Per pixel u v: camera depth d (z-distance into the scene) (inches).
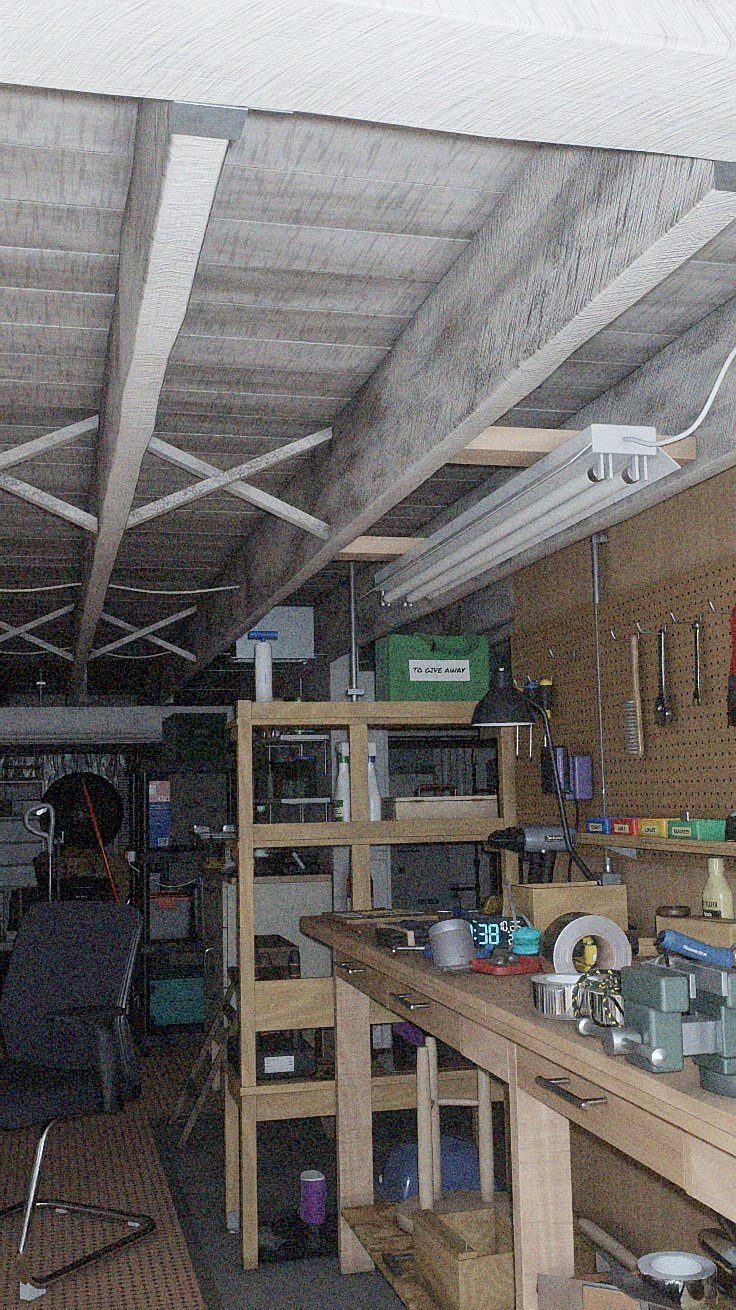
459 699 143.56
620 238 48.95
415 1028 143.88
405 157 58.08
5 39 32.62
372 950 103.43
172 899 243.83
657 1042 51.30
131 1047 139.60
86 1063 141.76
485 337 64.29
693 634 101.21
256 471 98.10
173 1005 245.21
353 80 34.97
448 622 188.14
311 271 70.73
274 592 125.11
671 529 107.15
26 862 405.00
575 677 123.90
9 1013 145.43
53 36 32.61
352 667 140.55
